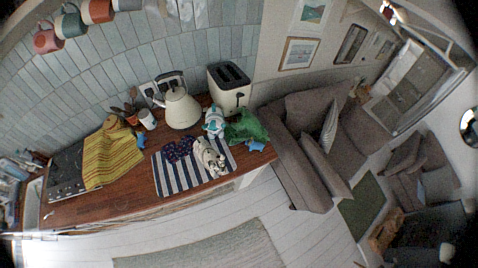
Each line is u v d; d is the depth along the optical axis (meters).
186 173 0.560
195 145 0.514
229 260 0.932
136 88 0.610
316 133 1.215
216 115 0.545
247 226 1.127
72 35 0.187
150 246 0.945
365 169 1.417
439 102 0.641
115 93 0.561
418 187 0.741
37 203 0.366
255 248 1.000
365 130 0.999
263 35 0.678
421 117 0.988
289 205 1.242
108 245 0.846
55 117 0.405
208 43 0.602
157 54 0.531
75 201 0.404
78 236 0.729
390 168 1.122
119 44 0.402
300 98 0.858
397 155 1.194
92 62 0.381
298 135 1.096
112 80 0.502
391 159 1.294
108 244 0.853
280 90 1.194
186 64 0.648
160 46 0.508
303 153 0.859
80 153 0.504
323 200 0.679
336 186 0.636
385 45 1.247
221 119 0.556
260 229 1.108
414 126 1.102
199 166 0.581
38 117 0.321
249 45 0.700
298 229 1.090
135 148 0.613
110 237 0.906
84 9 0.158
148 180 0.530
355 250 0.847
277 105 1.058
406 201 0.844
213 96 0.720
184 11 0.427
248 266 0.897
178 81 0.699
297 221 1.139
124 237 0.945
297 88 1.286
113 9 0.229
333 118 0.846
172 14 0.417
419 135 0.963
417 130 1.021
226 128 0.685
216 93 0.629
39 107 0.302
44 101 0.310
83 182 0.430
